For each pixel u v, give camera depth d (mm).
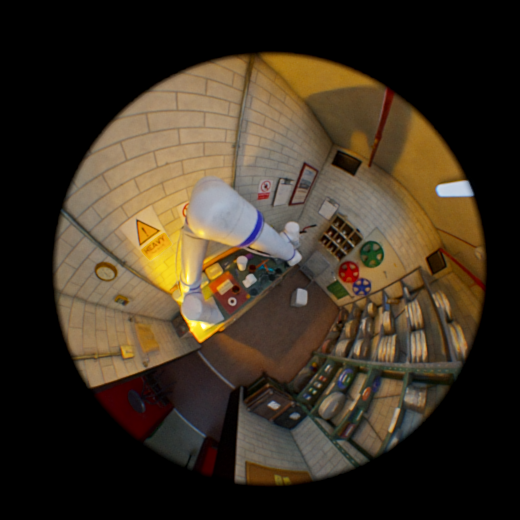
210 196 121
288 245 480
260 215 242
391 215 472
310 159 566
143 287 327
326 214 1185
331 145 429
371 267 928
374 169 320
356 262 1198
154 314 503
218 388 690
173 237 402
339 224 1060
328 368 783
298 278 2118
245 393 652
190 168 205
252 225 219
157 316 550
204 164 236
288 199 983
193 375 688
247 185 532
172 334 651
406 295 441
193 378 653
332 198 984
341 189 806
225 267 887
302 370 1039
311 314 1756
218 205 134
